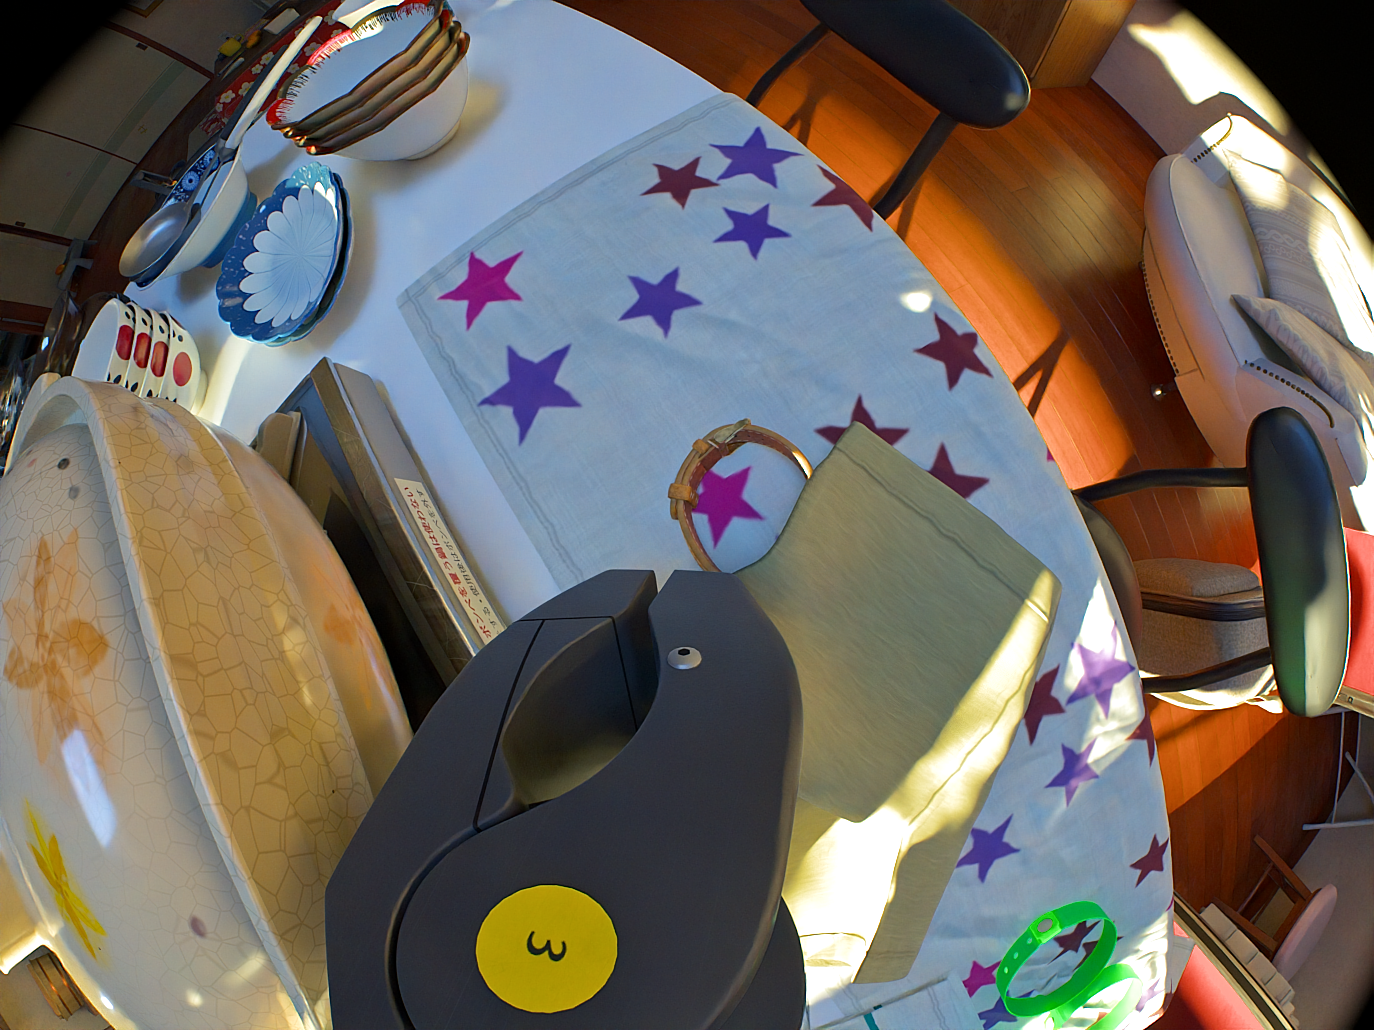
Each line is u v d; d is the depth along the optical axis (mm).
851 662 204
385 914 61
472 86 217
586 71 205
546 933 58
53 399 77
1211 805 749
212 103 1063
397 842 70
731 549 228
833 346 209
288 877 76
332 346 254
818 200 197
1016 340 765
